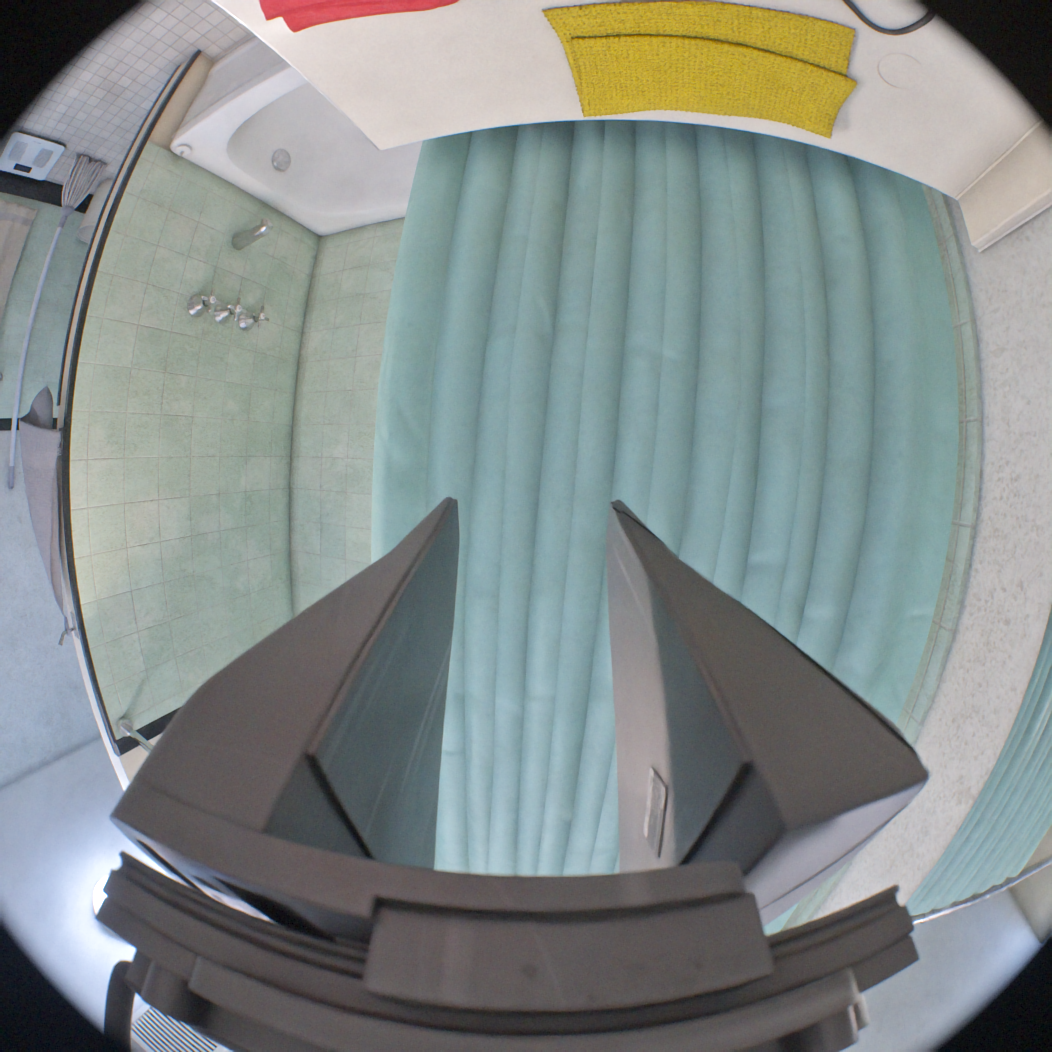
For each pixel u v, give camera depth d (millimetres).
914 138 166
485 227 368
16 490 880
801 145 277
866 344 302
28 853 450
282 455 1333
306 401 1338
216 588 1094
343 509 1351
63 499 586
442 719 85
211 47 409
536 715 417
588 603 390
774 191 298
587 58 203
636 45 180
